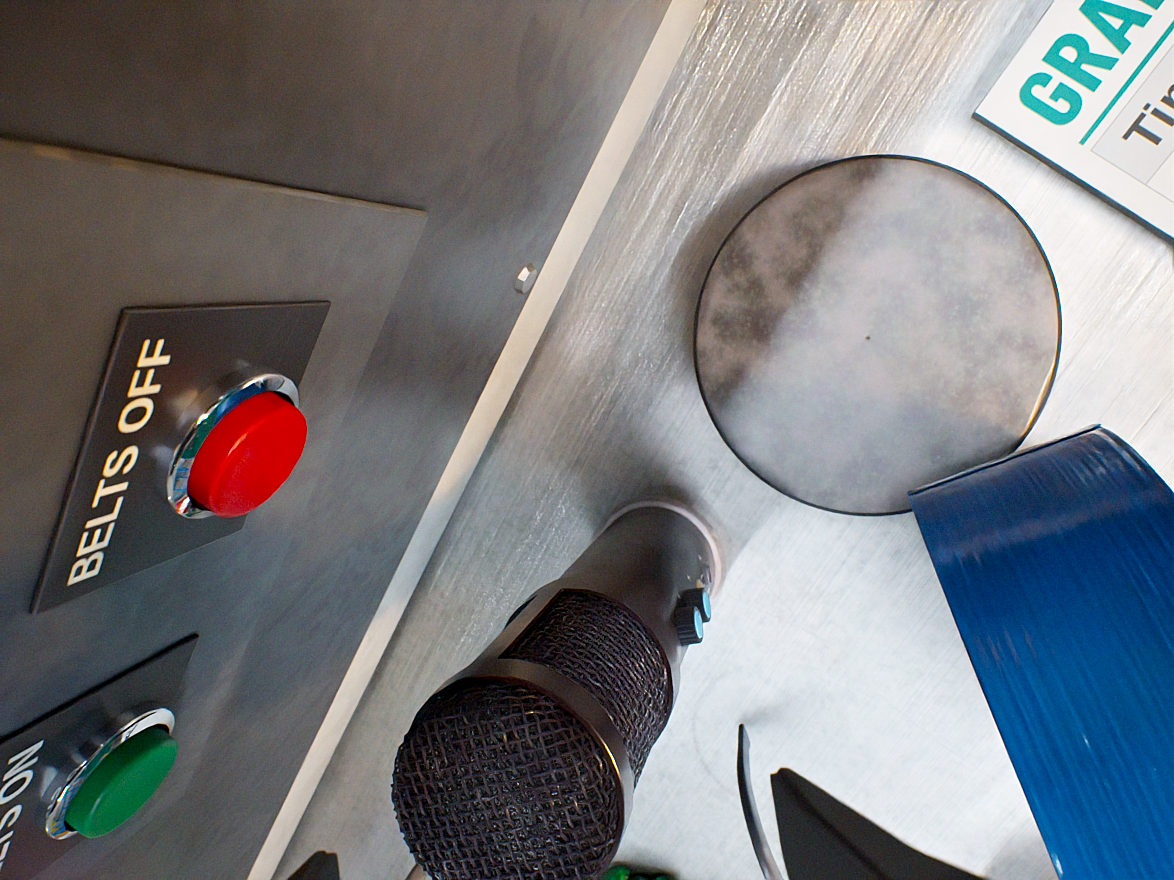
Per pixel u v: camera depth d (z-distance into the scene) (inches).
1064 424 9.92
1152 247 9.30
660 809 12.66
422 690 13.60
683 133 10.61
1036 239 9.28
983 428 9.50
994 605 6.39
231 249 4.58
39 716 5.40
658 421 11.46
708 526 11.54
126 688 6.12
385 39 4.89
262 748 10.17
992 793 11.05
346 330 6.21
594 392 11.67
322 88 4.64
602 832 5.67
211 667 7.36
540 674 6.10
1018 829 11.04
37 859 6.35
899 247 9.63
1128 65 8.78
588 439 11.84
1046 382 9.32
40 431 4.07
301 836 15.08
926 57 9.61
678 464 11.50
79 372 4.09
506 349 10.48
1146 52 8.71
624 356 11.43
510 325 9.74
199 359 4.78
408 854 14.38
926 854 2.95
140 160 3.81
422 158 5.98
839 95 9.97
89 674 5.66
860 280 9.76
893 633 11.04
